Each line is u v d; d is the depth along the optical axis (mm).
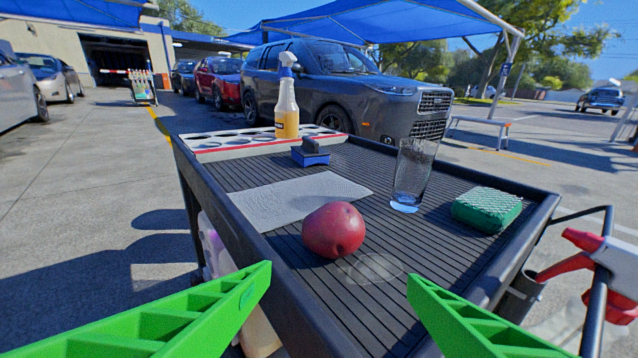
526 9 17868
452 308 82
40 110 4483
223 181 518
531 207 480
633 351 981
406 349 206
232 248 377
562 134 6712
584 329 164
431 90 2647
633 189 2823
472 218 386
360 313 237
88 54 15863
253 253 287
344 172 611
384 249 332
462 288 274
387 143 2710
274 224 367
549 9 16828
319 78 3122
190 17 36353
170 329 61
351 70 3664
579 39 16662
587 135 6833
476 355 59
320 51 4887
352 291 260
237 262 370
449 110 3106
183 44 19648
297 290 228
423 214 429
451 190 537
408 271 295
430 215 428
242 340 657
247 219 341
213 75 7188
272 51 5223
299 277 276
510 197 423
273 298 262
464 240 362
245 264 331
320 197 457
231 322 76
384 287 269
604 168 3623
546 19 17503
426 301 92
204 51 24328
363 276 283
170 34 15286
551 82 45757
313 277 278
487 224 370
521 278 532
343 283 270
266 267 114
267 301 284
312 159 620
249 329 549
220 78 6790
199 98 9051
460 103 16645
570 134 6810
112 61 18168
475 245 352
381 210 436
